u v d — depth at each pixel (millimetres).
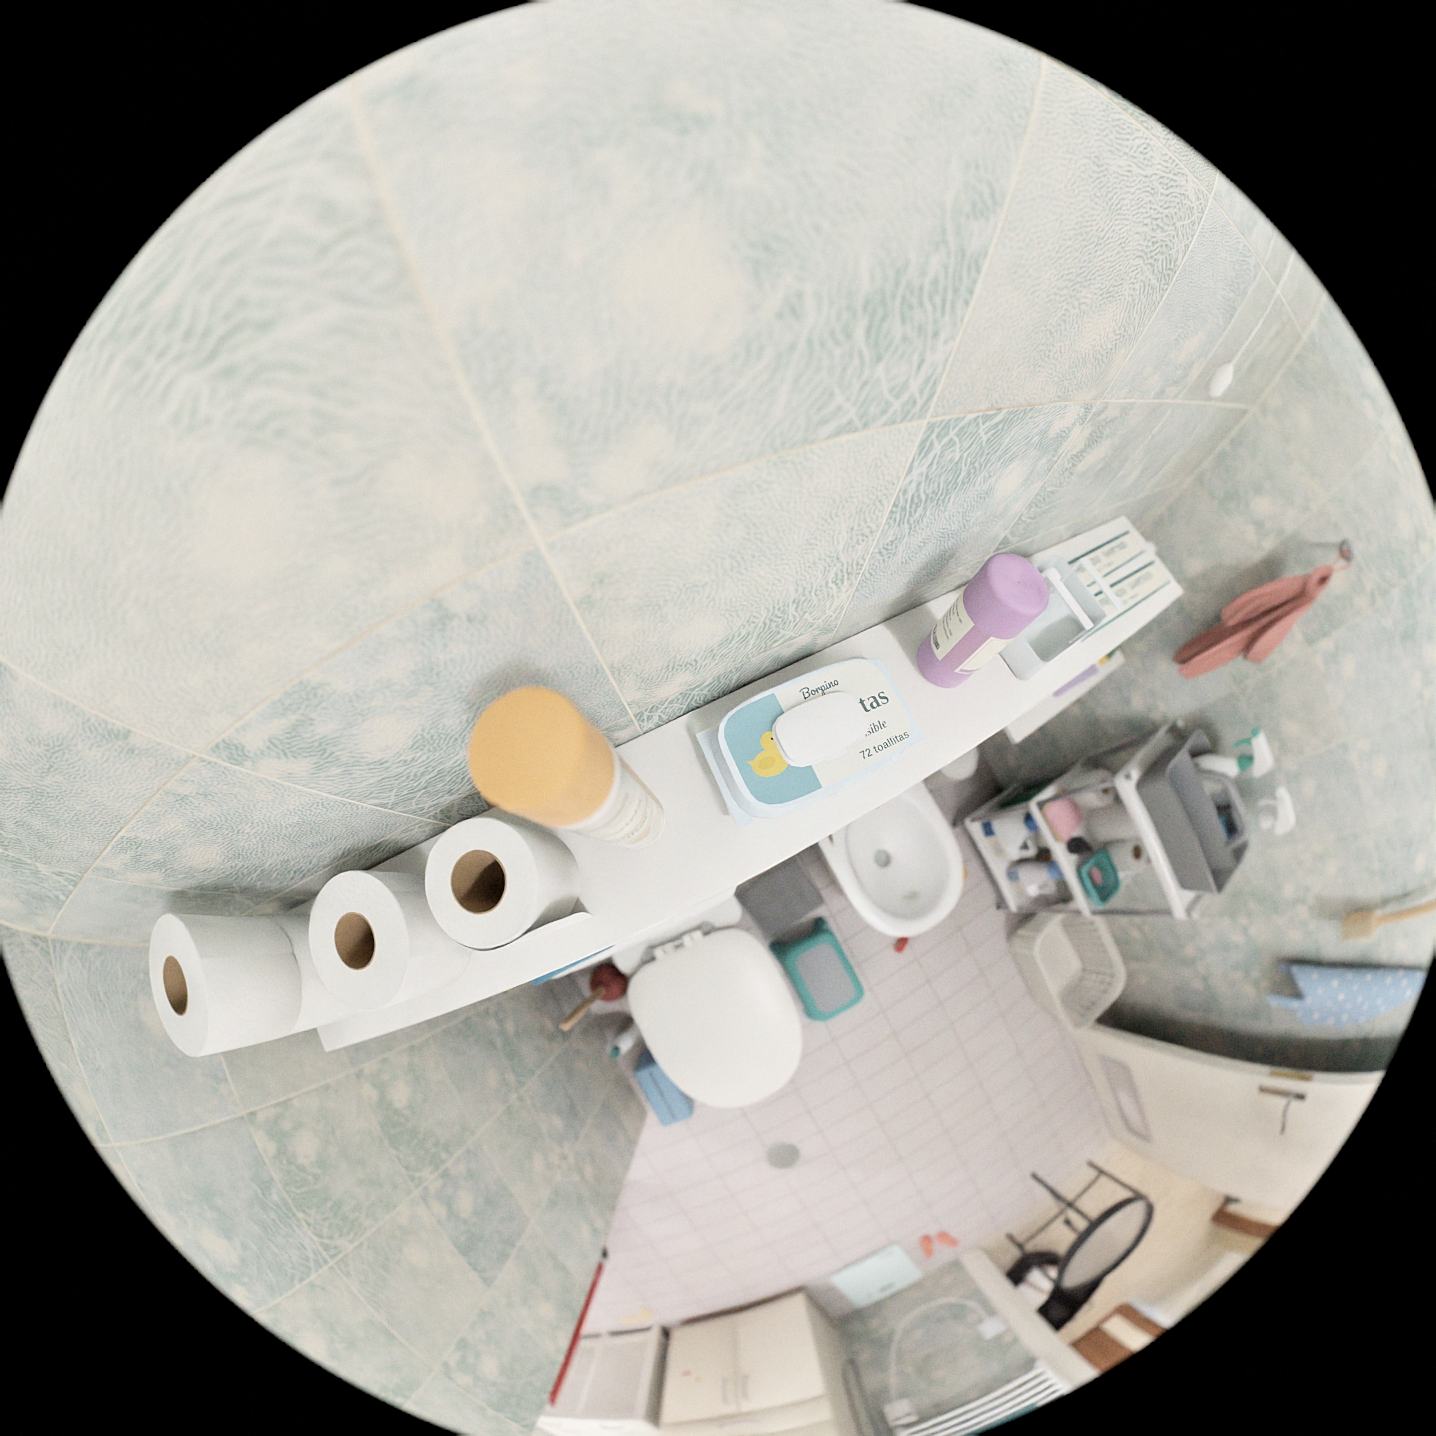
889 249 97
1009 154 56
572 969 678
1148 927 1003
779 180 69
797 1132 1186
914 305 122
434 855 277
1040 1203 979
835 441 183
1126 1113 948
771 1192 1104
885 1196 1075
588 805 180
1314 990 350
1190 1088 644
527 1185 554
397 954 253
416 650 175
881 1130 1174
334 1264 160
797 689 366
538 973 337
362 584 131
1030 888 1244
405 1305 179
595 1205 664
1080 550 486
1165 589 473
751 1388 441
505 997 913
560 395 112
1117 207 67
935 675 401
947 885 1098
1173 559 639
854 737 345
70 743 68
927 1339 568
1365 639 260
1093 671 835
